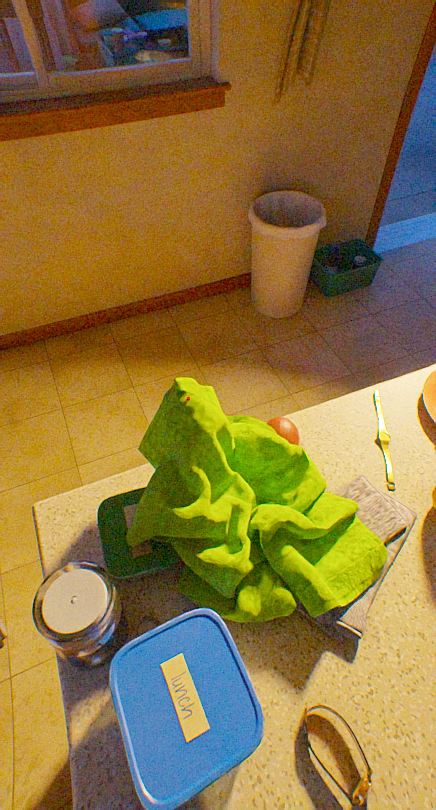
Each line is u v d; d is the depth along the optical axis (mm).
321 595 542
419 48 1963
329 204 2326
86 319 2238
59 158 1715
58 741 1258
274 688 527
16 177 1707
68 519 657
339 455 719
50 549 630
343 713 513
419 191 3090
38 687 1331
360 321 2292
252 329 2265
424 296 2407
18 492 1715
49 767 1230
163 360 2137
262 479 664
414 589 593
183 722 466
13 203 1764
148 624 569
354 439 738
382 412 771
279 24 1698
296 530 576
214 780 439
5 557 1564
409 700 521
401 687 528
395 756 493
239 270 2399
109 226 1967
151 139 1789
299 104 1916
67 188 1798
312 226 1940
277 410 1944
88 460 1798
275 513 574
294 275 2120
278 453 645
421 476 695
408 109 2113
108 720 511
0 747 1258
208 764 447
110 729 506
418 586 595
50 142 1669
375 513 641
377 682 530
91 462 1792
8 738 1268
